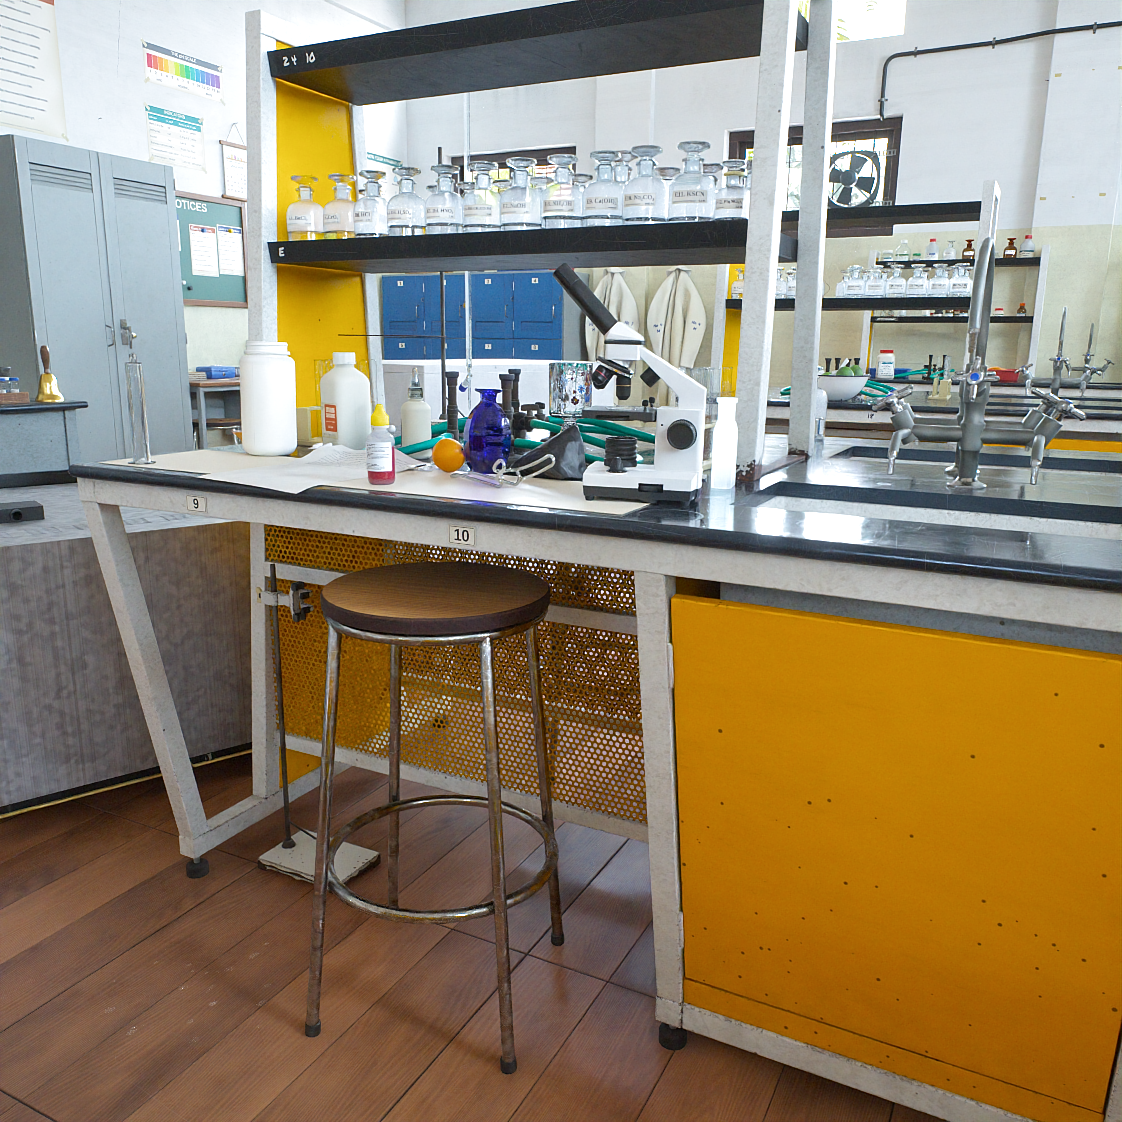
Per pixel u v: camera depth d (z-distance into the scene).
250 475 1.401
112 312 4.869
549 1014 1.466
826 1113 1.284
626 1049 1.396
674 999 1.369
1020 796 1.010
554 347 6.850
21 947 1.612
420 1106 1.288
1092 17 5.341
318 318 1.949
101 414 4.883
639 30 1.470
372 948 1.620
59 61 4.959
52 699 1.923
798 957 1.239
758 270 1.371
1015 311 5.852
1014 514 1.283
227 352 6.179
